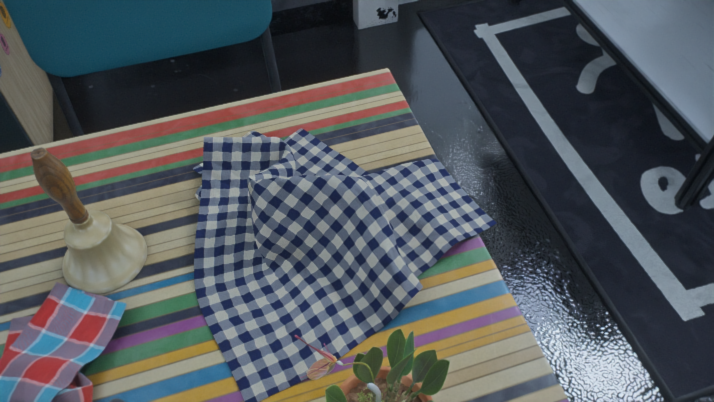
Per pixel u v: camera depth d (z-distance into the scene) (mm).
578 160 1664
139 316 574
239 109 746
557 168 1647
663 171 1635
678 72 1544
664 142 1701
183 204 656
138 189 670
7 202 662
